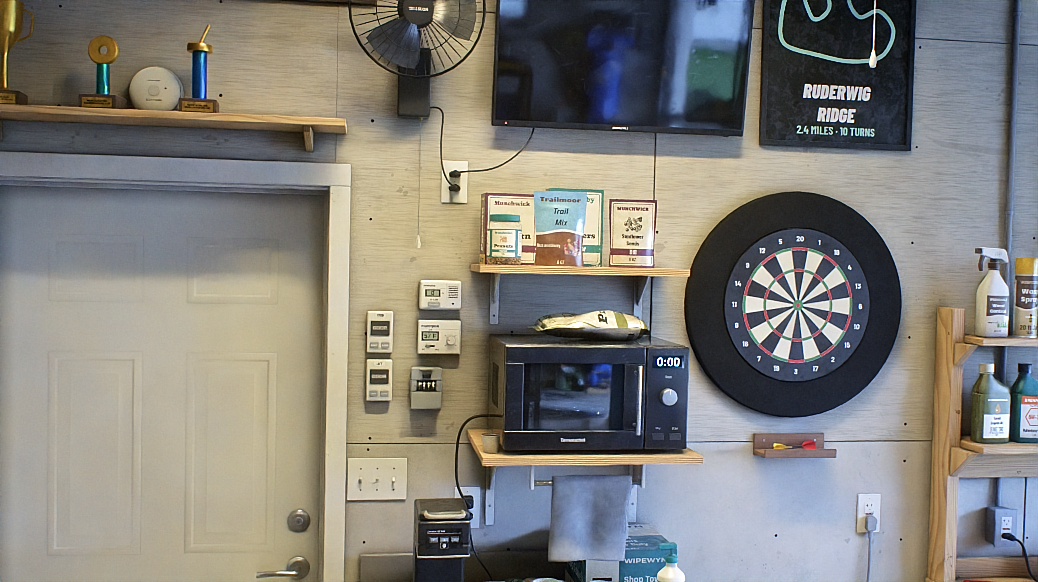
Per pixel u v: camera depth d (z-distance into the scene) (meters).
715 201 2.931
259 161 2.716
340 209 2.753
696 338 2.906
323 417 2.879
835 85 2.964
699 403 2.947
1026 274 2.962
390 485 2.815
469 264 2.831
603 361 2.500
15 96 2.516
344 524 2.789
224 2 2.705
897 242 3.021
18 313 2.782
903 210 3.020
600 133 2.873
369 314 2.772
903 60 2.993
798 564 3.013
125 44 2.671
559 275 2.871
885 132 2.993
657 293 2.916
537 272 2.596
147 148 2.689
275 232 2.878
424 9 2.552
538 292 2.863
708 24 2.798
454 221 2.820
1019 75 3.060
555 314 2.687
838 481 3.022
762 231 2.921
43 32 2.639
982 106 3.046
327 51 2.750
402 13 2.550
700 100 2.837
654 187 2.906
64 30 2.647
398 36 2.607
